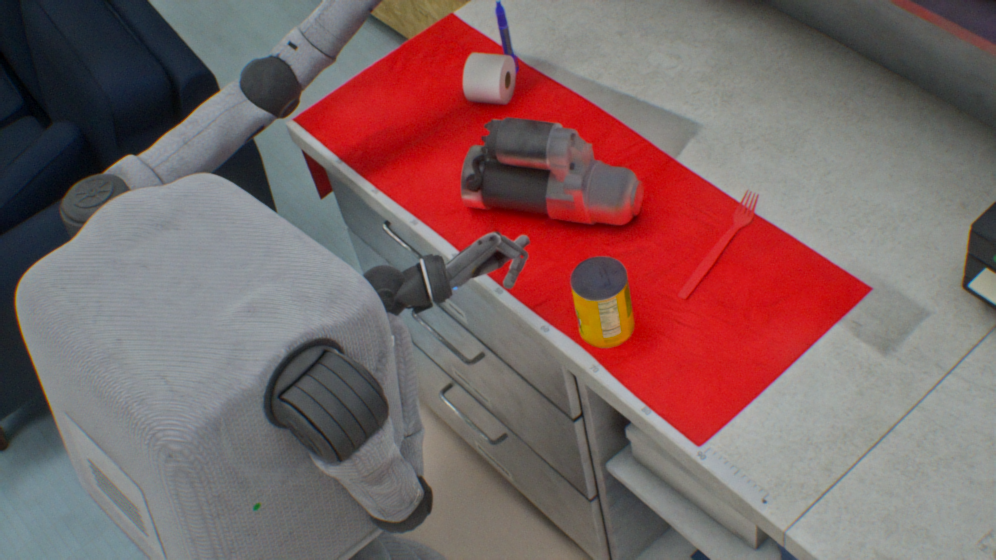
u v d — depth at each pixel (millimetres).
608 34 2237
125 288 1626
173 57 2631
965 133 1961
